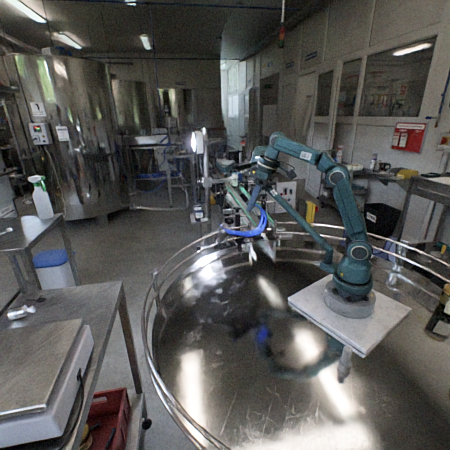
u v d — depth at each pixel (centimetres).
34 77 283.7
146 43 683.9
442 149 242.8
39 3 440.4
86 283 245.8
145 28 579.7
